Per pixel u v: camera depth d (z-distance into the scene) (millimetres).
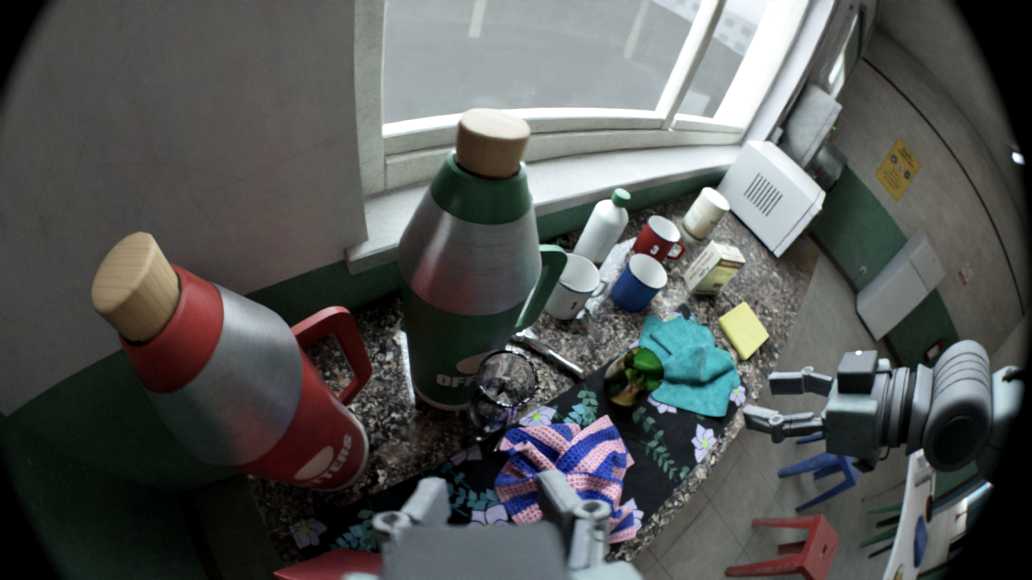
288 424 167
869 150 2035
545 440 428
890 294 1943
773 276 854
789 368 1688
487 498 381
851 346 2034
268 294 398
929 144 1112
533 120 591
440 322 262
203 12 124
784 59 883
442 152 524
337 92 267
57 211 100
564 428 441
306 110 262
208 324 120
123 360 264
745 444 1302
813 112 1002
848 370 146
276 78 218
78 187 116
